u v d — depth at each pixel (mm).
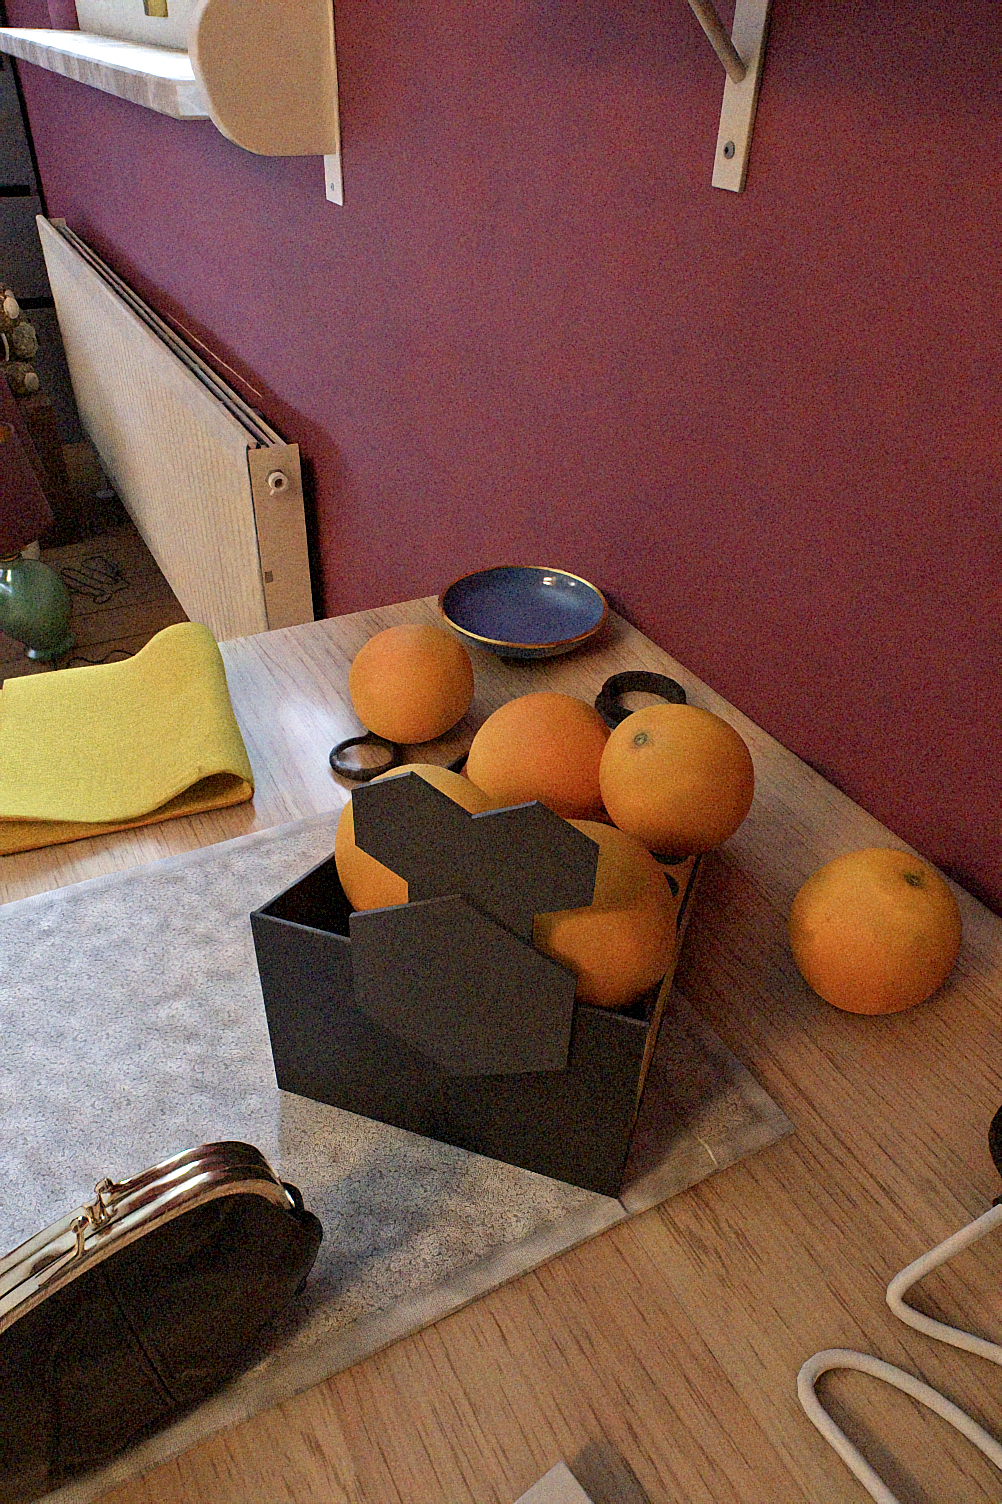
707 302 538
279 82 860
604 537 687
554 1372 307
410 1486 282
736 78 470
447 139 735
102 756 536
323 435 1154
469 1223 340
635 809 407
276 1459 287
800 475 511
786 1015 419
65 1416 260
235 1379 300
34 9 2076
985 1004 427
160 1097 375
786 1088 390
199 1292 272
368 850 289
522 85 636
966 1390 306
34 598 1928
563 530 733
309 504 1272
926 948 379
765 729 588
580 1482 284
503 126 666
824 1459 290
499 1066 323
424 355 863
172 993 415
